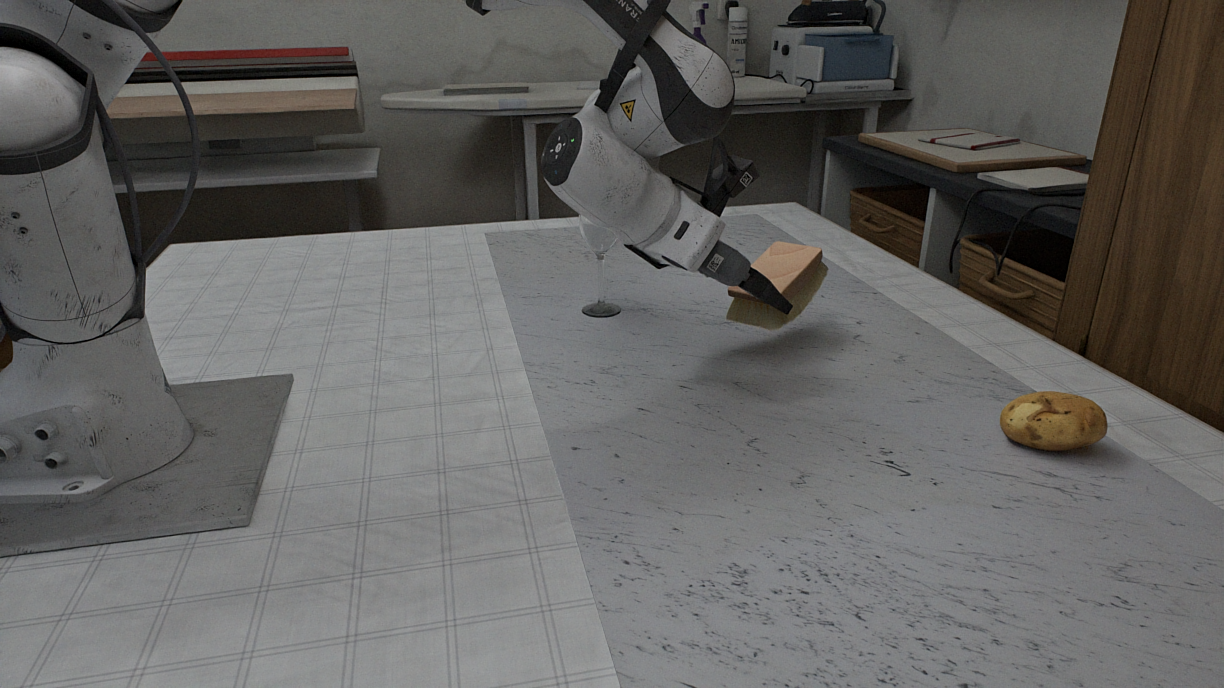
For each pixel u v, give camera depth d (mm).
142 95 2191
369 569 665
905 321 1135
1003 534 691
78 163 638
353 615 616
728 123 2934
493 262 1413
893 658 565
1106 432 788
